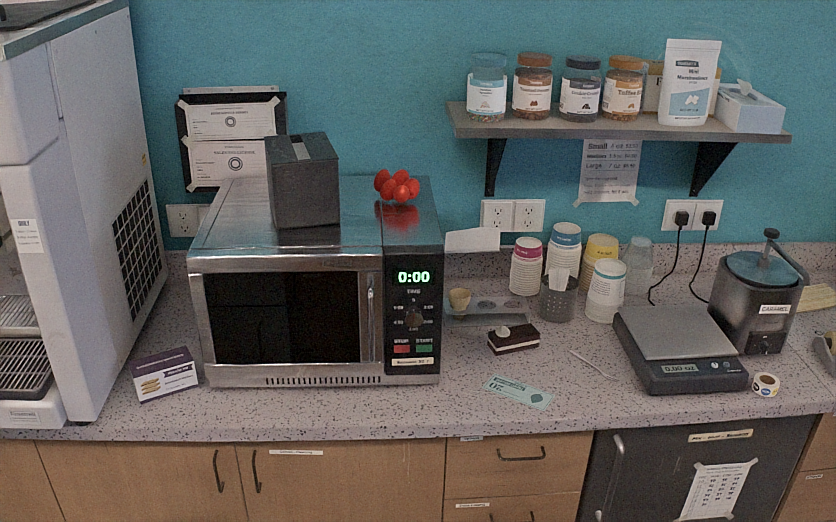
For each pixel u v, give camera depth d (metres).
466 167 1.873
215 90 1.721
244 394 1.529
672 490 1.659
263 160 1.767
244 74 1.711
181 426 1.426
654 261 2.027
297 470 1.530
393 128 1.807
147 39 1.648
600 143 1.861
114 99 1.506
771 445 1.612
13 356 1.411
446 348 1.703
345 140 1.814
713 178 1.933
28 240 1.169
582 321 1.819
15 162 1.100
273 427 1.436
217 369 1.474
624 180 1.919
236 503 1.572
